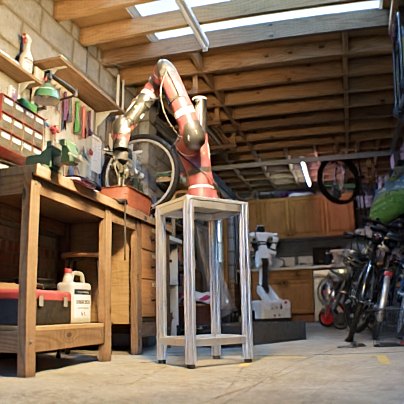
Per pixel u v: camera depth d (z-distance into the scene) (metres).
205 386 1.760
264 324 3.768
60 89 3.409
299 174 8.090
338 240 8.608
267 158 7.455
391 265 4.608
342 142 6.794
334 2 3.387
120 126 2.409
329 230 8.376
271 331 3.807
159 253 2.638
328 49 4.167
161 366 2.413
